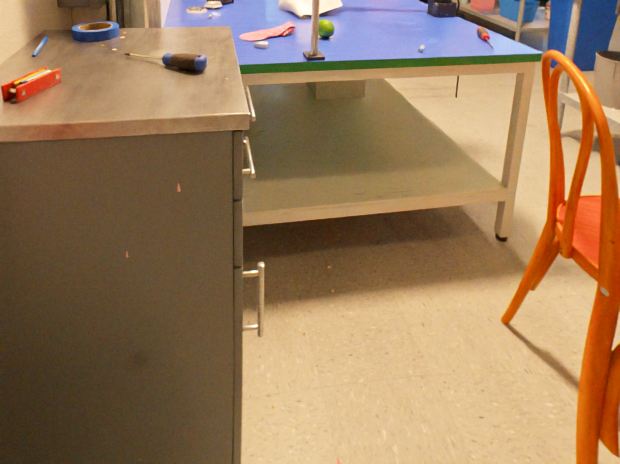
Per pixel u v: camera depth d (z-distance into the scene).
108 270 0.785
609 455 1.208
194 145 0.757
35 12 1.192
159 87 0.857
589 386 1.062
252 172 1.013
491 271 1.611
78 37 1.139
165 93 0.830
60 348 0.805
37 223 0.748
